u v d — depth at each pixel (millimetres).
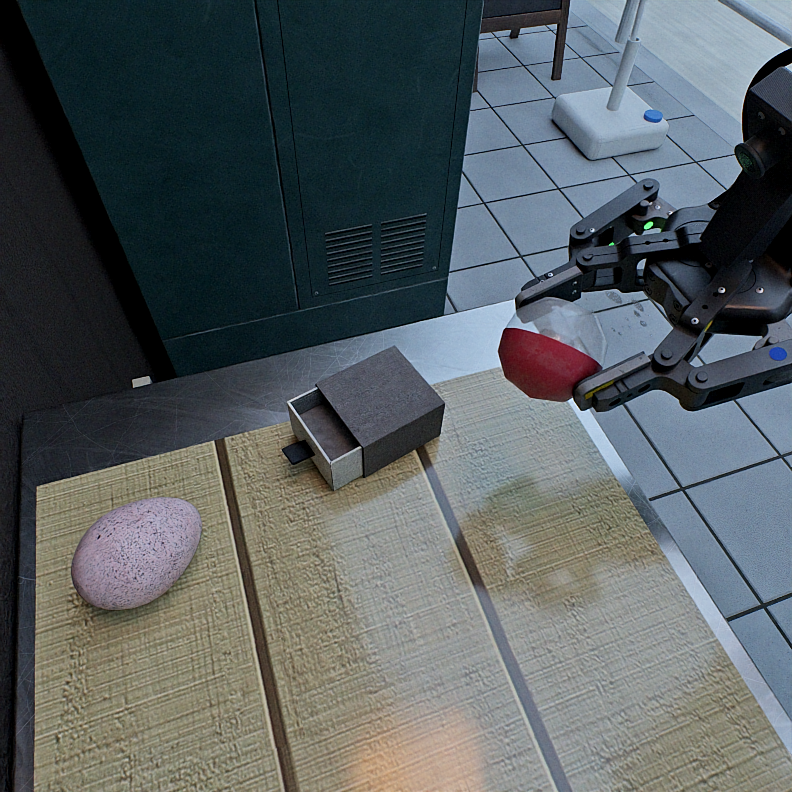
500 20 2461
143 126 773
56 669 353
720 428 1589
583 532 413
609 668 361
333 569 393
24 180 644
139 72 724
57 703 343
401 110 873
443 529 412
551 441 457
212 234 930
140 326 1140
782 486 1490
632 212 340
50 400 548
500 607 381
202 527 408
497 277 1916
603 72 2754
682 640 372
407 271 1129
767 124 246
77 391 637
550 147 2371
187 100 766
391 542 405
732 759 335
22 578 386
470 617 377
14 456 442
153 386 480
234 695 348
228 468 436
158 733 335
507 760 332
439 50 823
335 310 1146
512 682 355
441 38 811
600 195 2191
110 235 1074
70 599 378
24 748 330
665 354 290
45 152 764
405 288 1163
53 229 708
